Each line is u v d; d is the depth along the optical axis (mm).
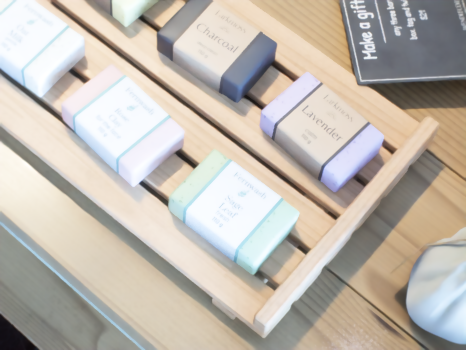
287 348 867
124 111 894
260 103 944
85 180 895
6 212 900
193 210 860
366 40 979
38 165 921
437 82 986
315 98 912
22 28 921
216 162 881
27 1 934
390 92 978
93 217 904
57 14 963
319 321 879
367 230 917
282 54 961
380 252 909
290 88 915
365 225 919
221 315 875
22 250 1540
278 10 1007
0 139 929
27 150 926
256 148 919
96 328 1499
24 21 925
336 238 867
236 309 856
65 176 898
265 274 872
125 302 874
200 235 878
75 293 1519
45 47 915
